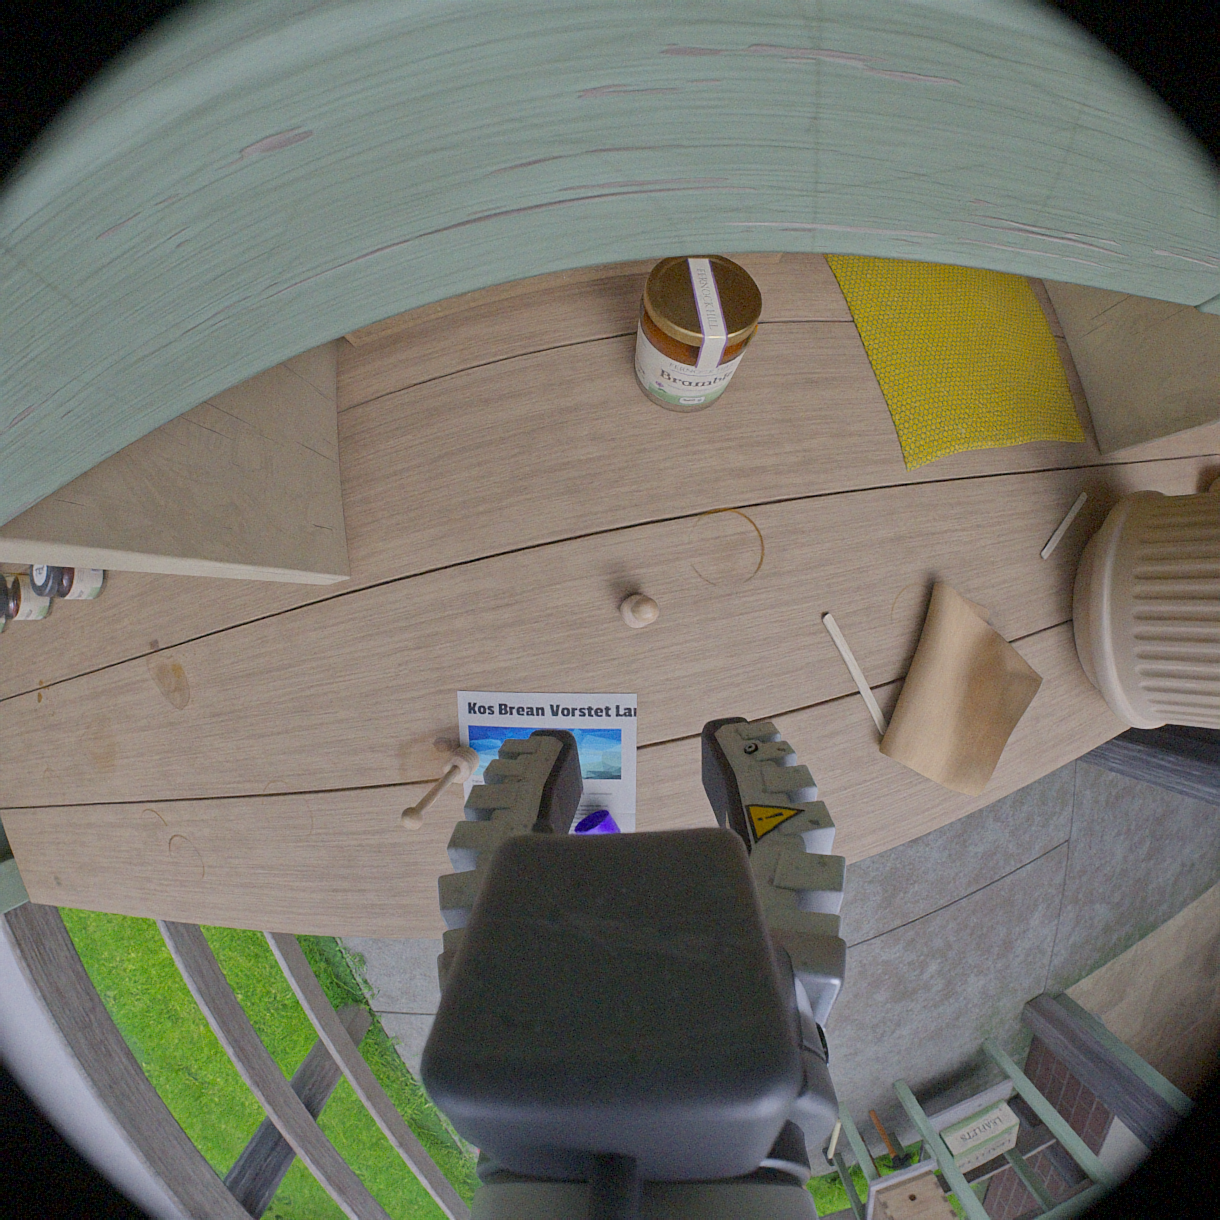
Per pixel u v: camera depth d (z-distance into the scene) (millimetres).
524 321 316
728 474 321
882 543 324
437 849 327
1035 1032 1147
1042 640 328
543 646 323
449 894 70
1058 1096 1045
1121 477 325
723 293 214
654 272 213
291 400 250
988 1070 1254
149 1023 1164
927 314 316
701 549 323
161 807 324
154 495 138
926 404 319
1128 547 255
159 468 141
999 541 325
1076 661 329
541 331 317
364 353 315
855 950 1213
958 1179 785
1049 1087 1101
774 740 116
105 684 320
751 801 92
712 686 325
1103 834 1220
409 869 327
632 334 322
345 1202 670
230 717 322
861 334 317
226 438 187
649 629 324
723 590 324
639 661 324
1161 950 1256
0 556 81
